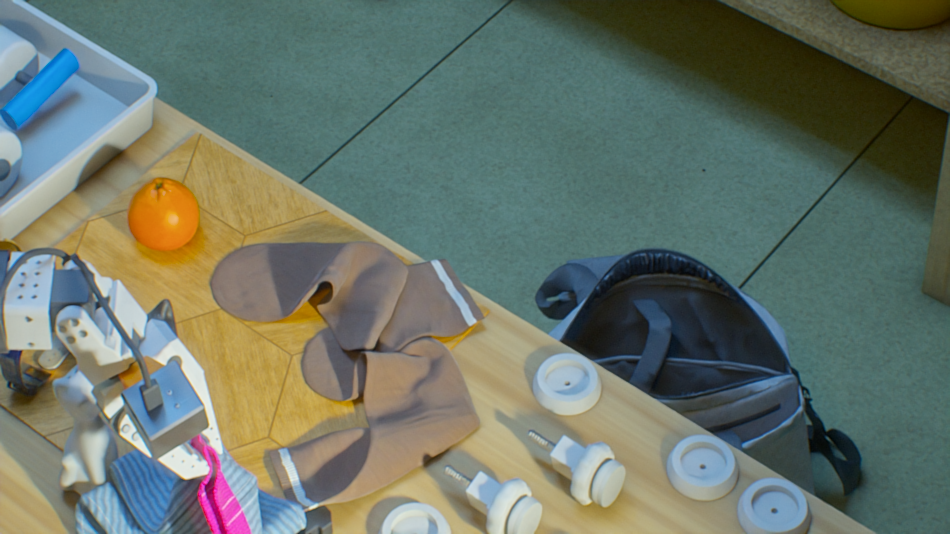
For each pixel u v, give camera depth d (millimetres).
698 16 3245
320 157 3035
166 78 3161
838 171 2999
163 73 3169
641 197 2968
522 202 2964
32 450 1646
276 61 3185
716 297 2465
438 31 3229
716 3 3266
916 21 2737
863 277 2854
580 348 2476
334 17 3256
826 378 2729
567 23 3238
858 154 3024
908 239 2903
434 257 2892
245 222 1815
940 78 2686
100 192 1847
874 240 2902
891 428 2669
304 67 3174
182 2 3287
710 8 3258
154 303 1750
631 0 3274
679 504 1600
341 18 3254
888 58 2714
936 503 2585
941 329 2786
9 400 1678
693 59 3174
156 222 1761
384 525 1577
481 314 1722
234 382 1688
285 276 1766
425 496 1609
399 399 1670
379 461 1609
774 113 3087
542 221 2937
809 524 1584
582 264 2487
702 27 3226
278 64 3180
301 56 3192
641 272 2447
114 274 1774
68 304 1384
